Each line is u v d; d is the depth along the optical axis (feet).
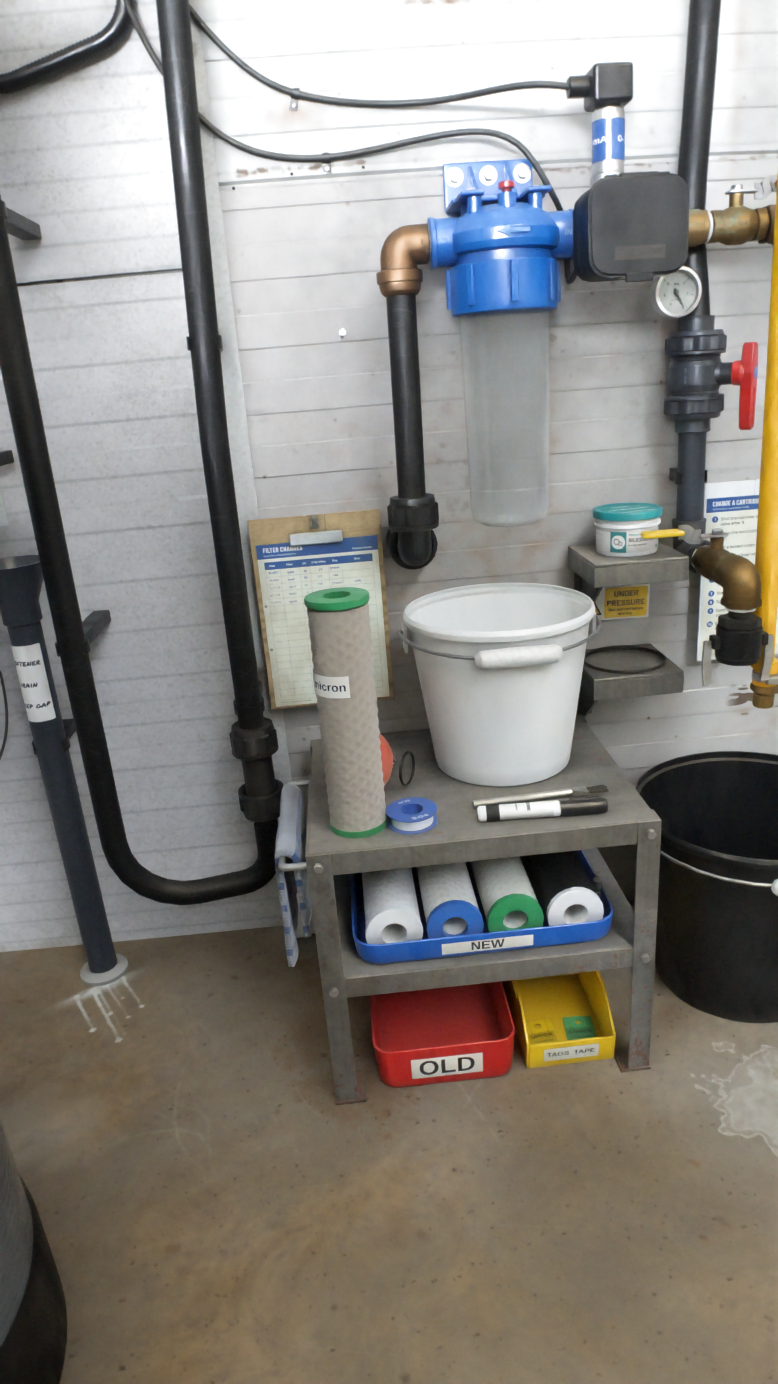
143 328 3.317
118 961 4.049
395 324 2.987
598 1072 3.248
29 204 3.140
